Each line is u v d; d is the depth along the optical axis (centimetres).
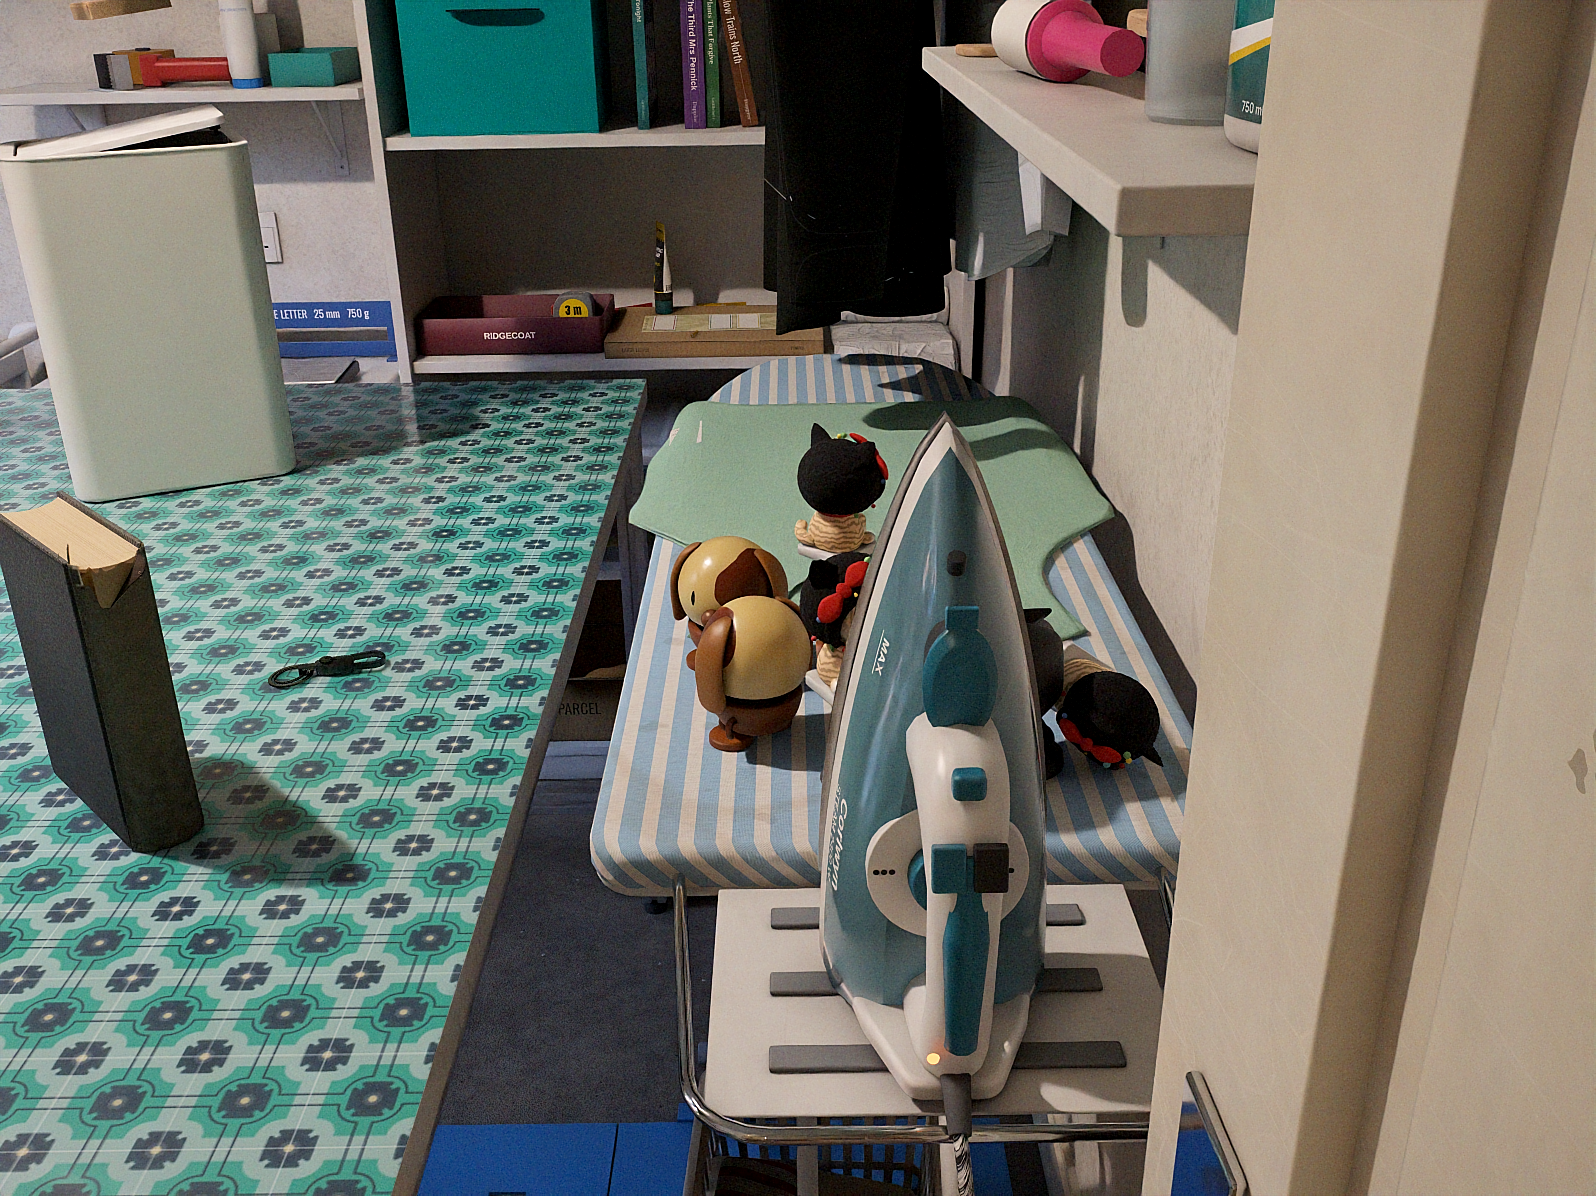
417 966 81.0
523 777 100.1
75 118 236.2
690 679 101.6
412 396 185.7
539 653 117.0
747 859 82.5
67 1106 71.5
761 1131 64.5
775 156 163.3
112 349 145.2
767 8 121.1
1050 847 82.4
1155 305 120.4
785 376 173.1
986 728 61.9
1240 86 57.1
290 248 254.1
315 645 119.0
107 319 143.9
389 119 217.2
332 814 95.5
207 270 146.1
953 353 225.9
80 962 81.8
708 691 89.5
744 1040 70.8
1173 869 82.7
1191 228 50.8
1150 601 123.6
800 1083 68.0
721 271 253.0
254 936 83.7
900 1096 67.1
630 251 251.6
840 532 103.1
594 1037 196.1
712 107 218.0
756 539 124.4
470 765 101.0
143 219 141.8
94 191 139.0
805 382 170.6
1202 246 106.5
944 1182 129.9
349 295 257.4
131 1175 67.4
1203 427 106.9
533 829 242.9
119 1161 68.2
